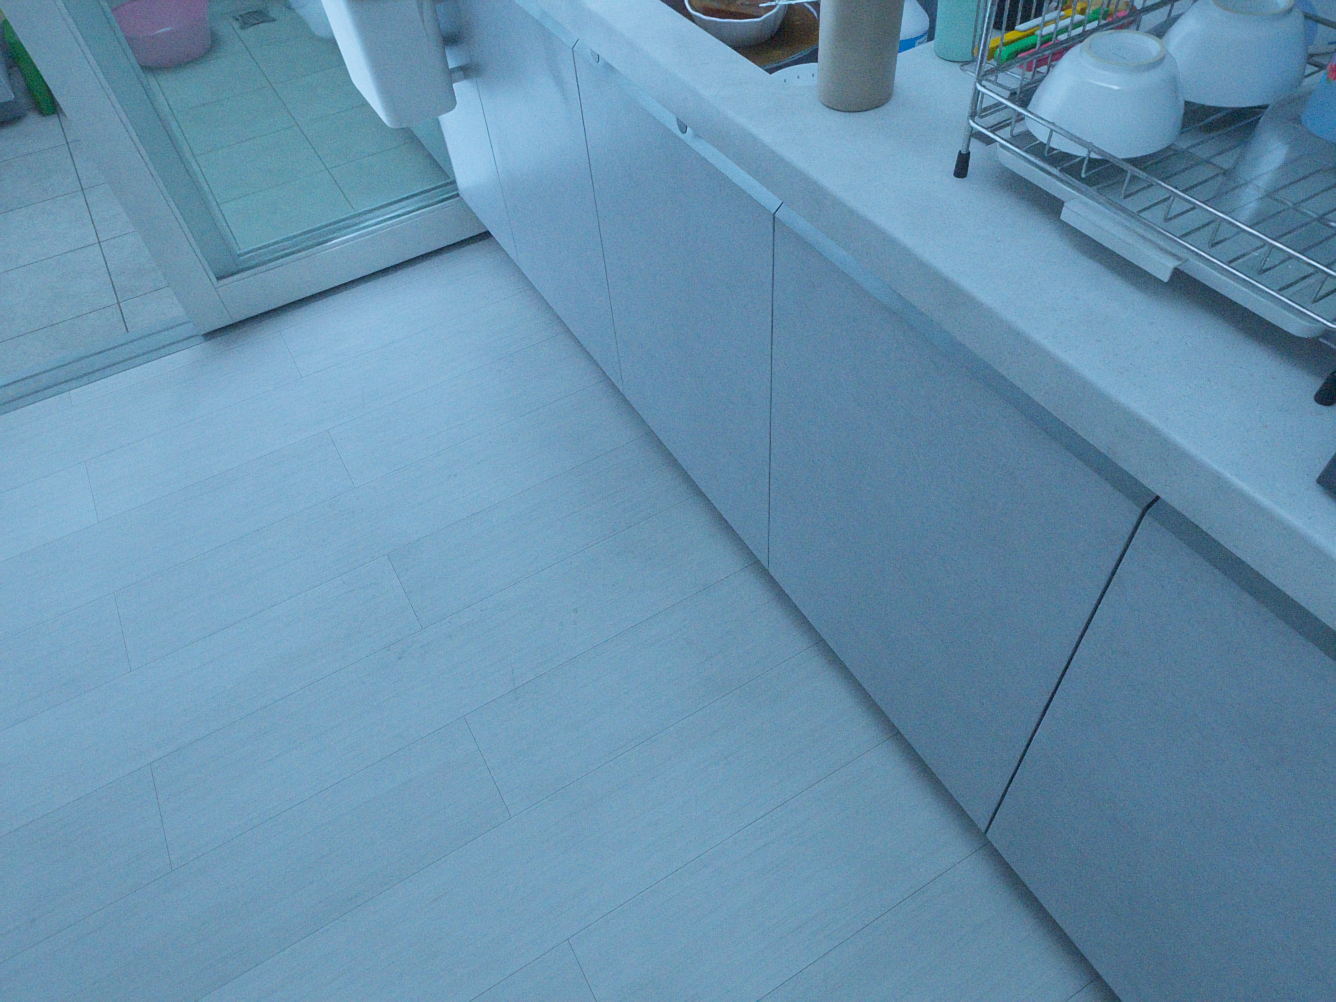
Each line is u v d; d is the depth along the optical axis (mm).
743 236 1048
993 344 721
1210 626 678
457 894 1294
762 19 1209
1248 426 609
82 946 1290
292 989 1233
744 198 1009
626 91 1161
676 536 1673
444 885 1303
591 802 1364
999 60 794
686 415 1474
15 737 1506
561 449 1835
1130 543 724
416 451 1860
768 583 1593
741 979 1200
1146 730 795
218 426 1948
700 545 1656
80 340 2168
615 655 1522
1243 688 677
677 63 999
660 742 1417
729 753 1398
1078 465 726
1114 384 642
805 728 1416
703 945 1229
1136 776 836
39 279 2338
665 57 1010
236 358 2089
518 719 1460
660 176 1176
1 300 2290
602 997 1198
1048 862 1052
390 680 1522
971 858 1277
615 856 1311
